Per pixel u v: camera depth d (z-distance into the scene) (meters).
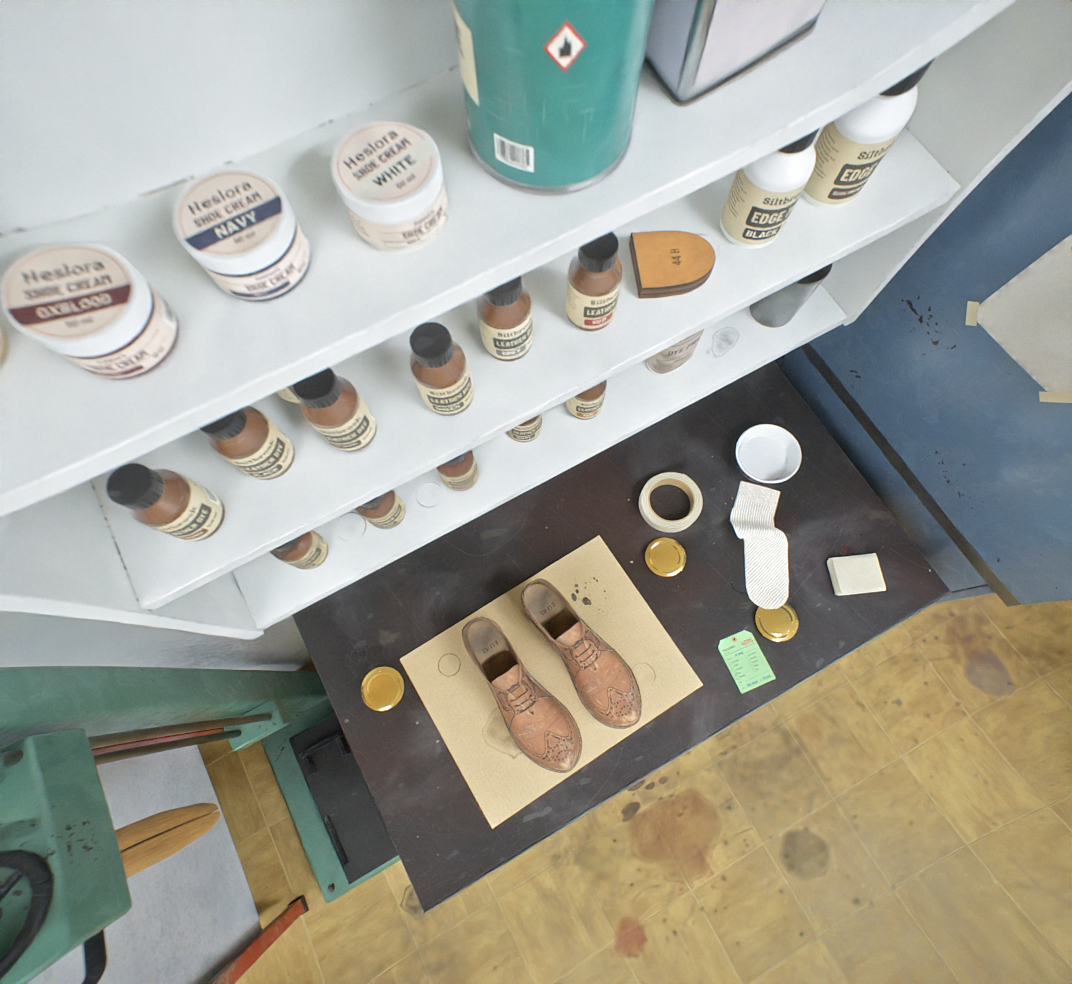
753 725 1.761
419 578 1.025
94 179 0.369
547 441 0.812
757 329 0.852
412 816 0.925
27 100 0.336
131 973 1.176
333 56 0.370
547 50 0.294
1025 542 0.892
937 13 0.407
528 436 0.789
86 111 0.345
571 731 0.919
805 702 1.776
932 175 0.646
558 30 0.285
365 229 0.356
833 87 0.399
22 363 0.354
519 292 0.515
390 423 0.581
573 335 0.604
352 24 0.362
